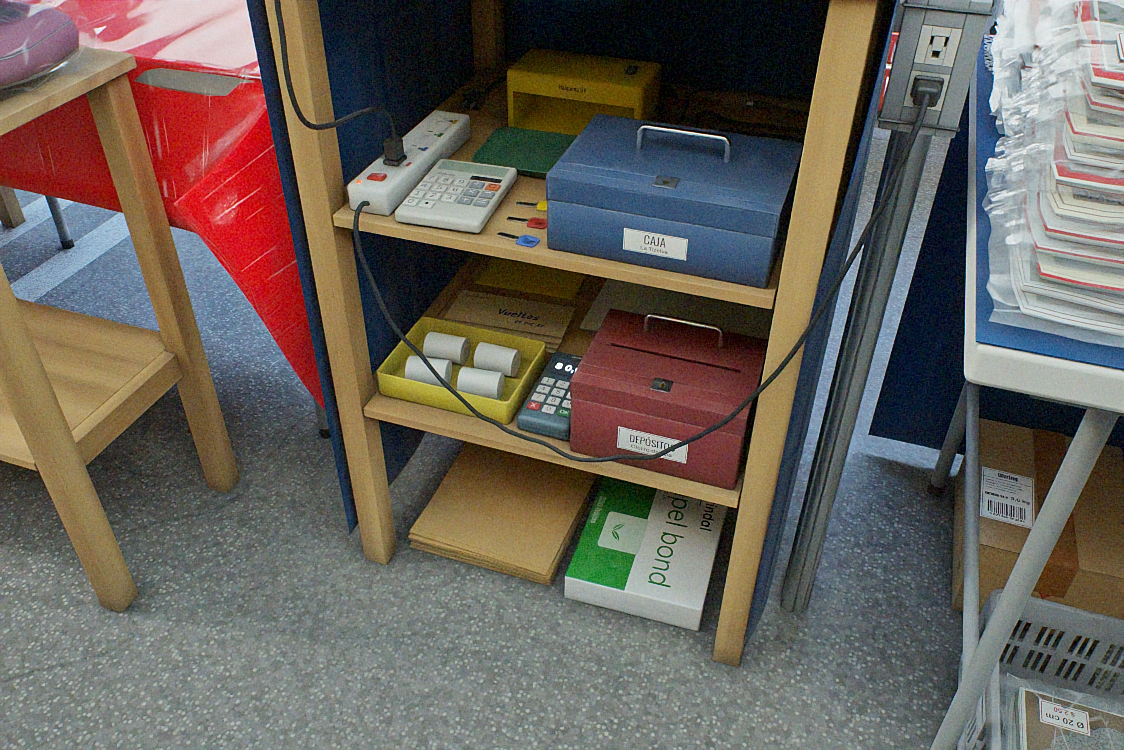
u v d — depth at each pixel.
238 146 1.184
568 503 1.584
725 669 1.361
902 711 1.310
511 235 1.080
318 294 1.203
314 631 1.407
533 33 1.508
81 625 1.412
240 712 1.300
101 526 1.344
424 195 1.122
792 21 1.365
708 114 1.363
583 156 1.043
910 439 1.711
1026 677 1.334
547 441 1.253
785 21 1.368
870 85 1.382
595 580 1.422
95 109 1.213
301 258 1.177
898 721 1.298
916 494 1.644
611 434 1.194
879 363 1.942
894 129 0.918
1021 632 1.417
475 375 1.295
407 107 1.359
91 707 1.304
